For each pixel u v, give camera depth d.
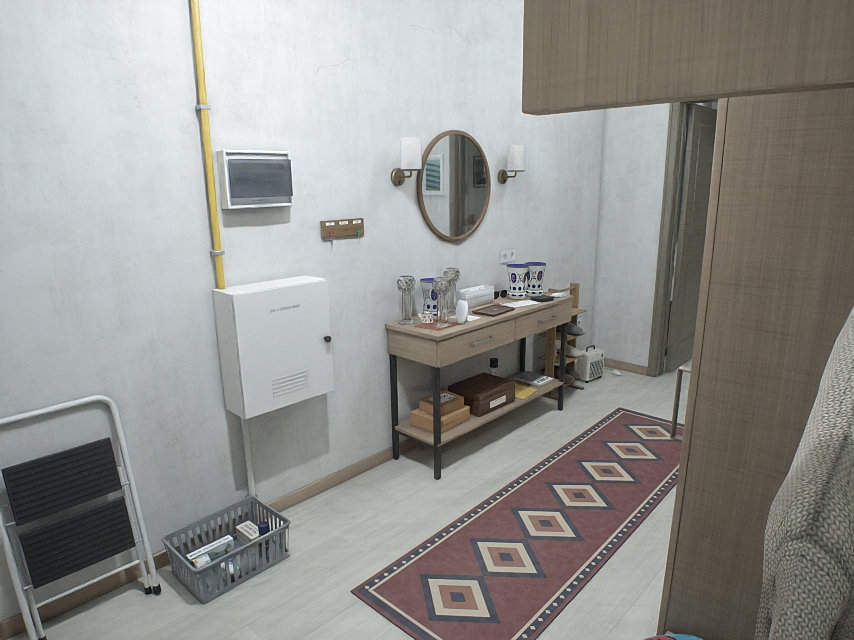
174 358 2.156
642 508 2.606
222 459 2.381
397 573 2.199
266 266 2.382
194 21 1.956
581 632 1.891
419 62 2.808
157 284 2.062
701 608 1.248
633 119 4.103
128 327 2.011
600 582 2.132
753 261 1.043
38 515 1.804
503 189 3.487
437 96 2.940
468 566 2.233
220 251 2.173
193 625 1.939
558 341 4.308
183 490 2.273
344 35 2.462
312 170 2.465
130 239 1.966
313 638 1.884
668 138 3.941
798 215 0.975
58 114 1.738
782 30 0.225
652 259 4.212
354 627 1.932
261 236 2.340
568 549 2.325
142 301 2.033
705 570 1.225
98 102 1.815
